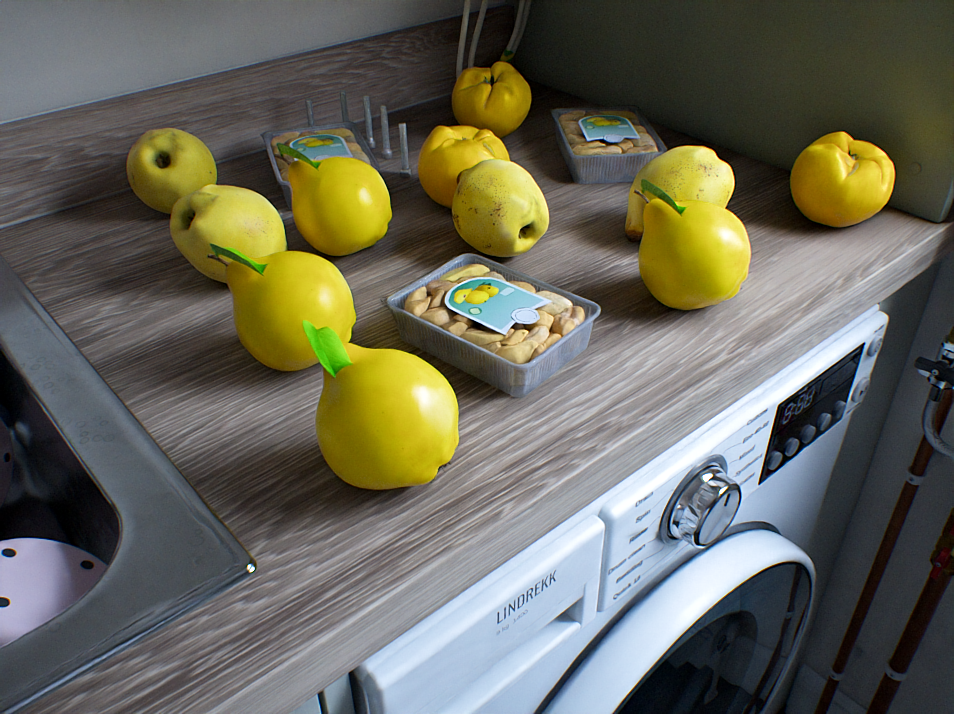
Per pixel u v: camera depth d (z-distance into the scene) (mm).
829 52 820
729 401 649
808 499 924
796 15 831
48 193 836
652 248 655
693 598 716
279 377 625
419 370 497
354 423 478
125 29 835
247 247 689
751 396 707
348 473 493
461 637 538
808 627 1257
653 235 657
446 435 497
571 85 1096
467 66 1111
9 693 418
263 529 505
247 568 476
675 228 645
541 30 1098
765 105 895
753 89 898
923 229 798
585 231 802
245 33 916
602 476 567
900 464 1049
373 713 525
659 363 633
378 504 521
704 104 952
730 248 638
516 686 644
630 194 769
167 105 875
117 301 711
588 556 607
